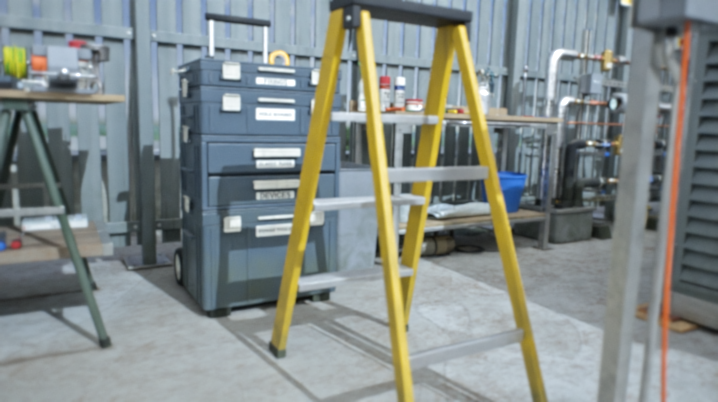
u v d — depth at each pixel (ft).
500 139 11.645
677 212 6.773
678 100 3.392
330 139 6.945
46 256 5.499
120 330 6.077
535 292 7.928
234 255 6.504
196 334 6.028
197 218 6.469
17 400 4.539
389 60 10.508
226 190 6.333
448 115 9.001
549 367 5.463
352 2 4.176
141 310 6.720
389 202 3.979
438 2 11.014
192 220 6.715
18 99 4.869
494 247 10.785
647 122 3.402
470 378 5.175
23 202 7.840
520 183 10.496
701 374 5.407
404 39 10.733
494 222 4.574
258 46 9.163
